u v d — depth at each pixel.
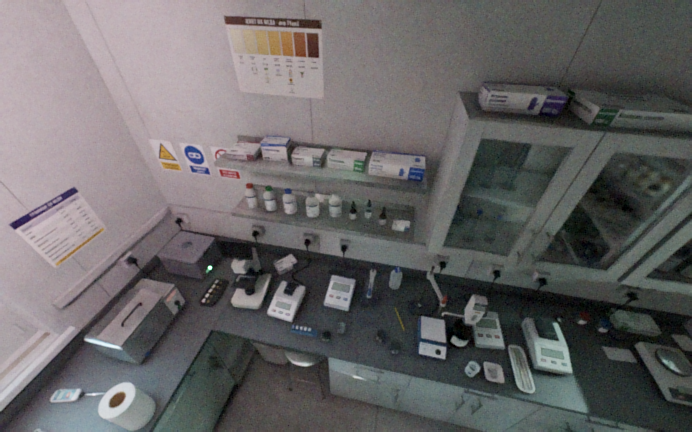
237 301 1.664
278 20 1.082
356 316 1.658
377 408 2.063
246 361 2.230
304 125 1.349
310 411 2.041
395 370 1.431
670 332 1.620
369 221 1.462
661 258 1.058
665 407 1.326
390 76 1.132
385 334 1.576
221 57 1.222
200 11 1.121
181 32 1.189
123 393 1.172
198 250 1.787
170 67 1.299
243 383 2.174
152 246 1.871
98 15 1.214
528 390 1.357
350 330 1.590
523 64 1.015
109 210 1.544
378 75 1.139
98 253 1.519
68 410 1.269
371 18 1.020
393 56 1.084
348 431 1.953
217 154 1.569
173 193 1.864
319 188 1.581
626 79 0.982
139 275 1.785
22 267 1.203
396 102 1.193
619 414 1.300
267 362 2.298
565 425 1.556
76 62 1.287
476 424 1.834
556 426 1.595
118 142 1.537
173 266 1.798
